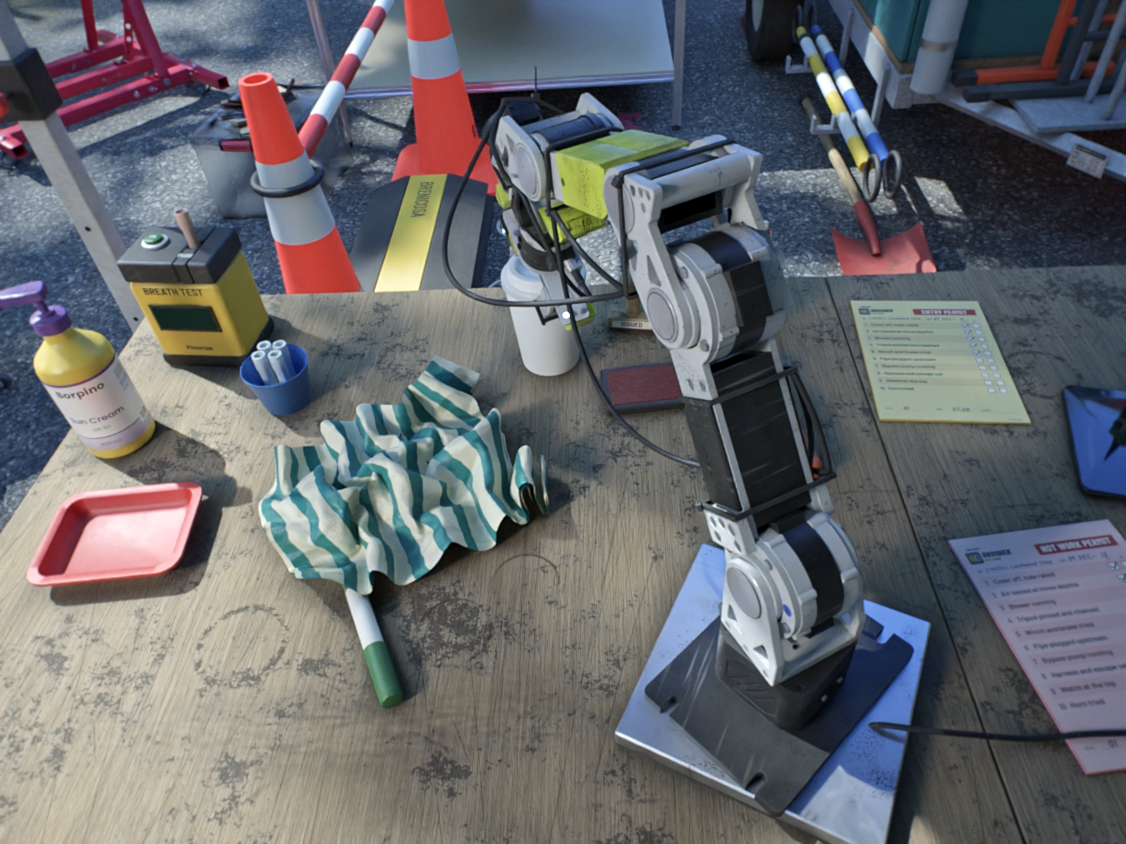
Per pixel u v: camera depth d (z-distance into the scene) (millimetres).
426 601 746
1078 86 2077
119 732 676
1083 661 661
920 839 578
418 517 782
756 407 536
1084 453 808
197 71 3480
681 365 546
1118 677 650
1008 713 637
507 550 781
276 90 1324
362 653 712
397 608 743
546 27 3309
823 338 975
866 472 821
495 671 691
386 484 793
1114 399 858
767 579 539
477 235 2448
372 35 1907
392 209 2523
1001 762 612
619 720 653
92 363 834
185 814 625
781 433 544
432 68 2594
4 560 816
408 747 649
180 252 929
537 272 799
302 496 786
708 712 625
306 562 781
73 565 801
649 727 629
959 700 647
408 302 1086
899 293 1028
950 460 825
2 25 935
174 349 1003
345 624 734
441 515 774
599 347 992
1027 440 837
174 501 845
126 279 936
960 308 993
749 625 571
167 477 883
